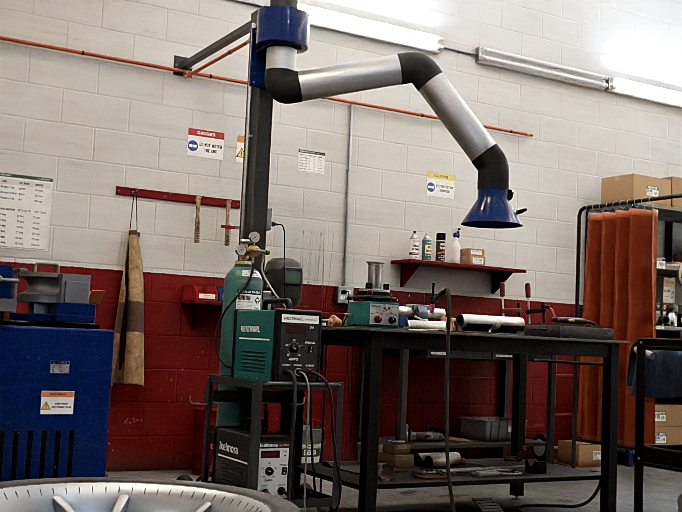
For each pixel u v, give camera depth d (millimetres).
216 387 6104
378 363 4157
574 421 6699
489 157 4802
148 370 5892
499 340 4500
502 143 7351
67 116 5730
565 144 7666
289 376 4000
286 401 4510
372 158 6768
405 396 6142
